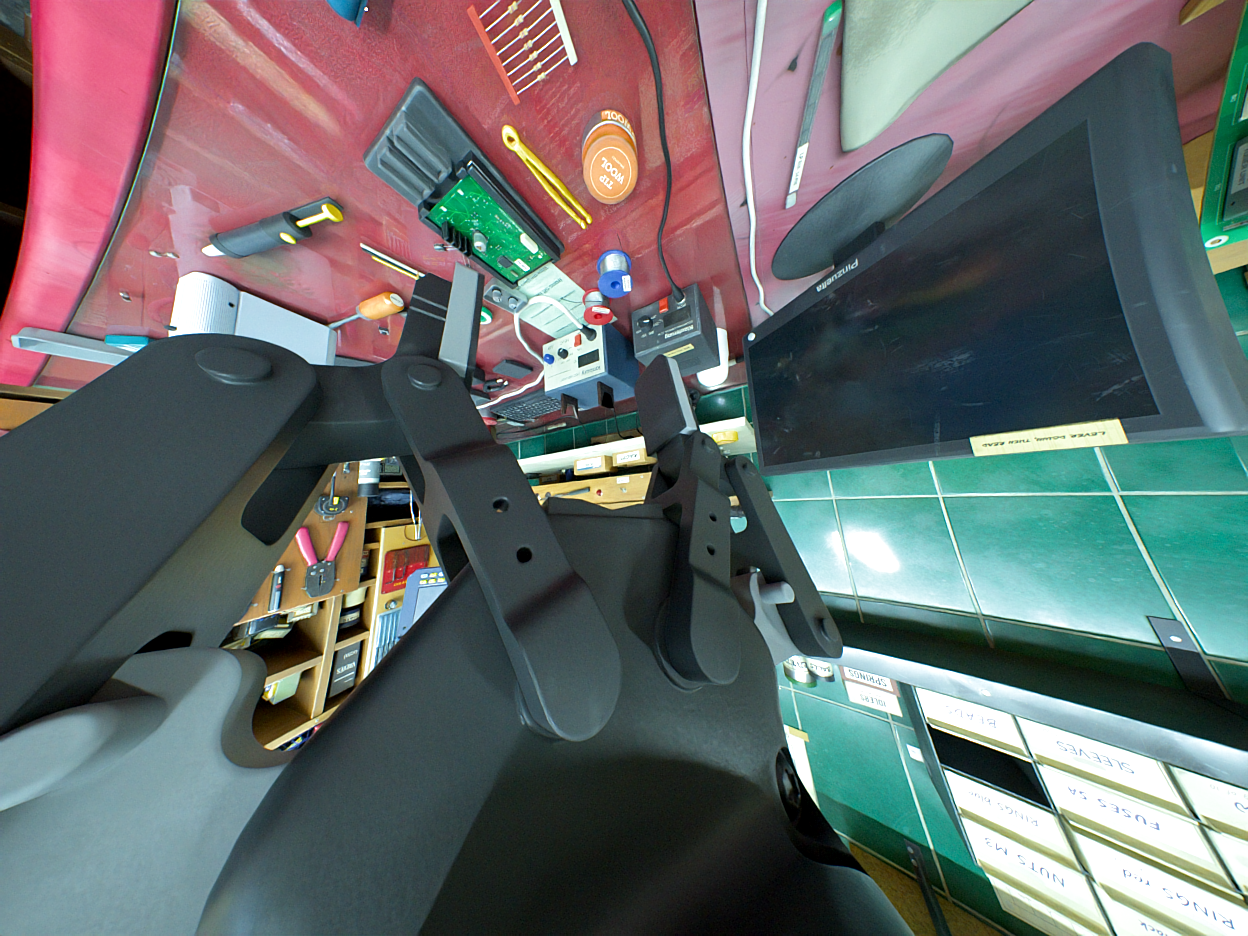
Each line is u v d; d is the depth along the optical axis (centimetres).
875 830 83.2
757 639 7.1
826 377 42.9
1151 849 58.0
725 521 7.6
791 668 83.8
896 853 81.6
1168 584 67.5
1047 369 28.1
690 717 5.4
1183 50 35.1
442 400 5.7
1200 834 56.7
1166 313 25.0
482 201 33.7
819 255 46.3
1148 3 31.4
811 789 88.9
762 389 52.8
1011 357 29.6
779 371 49.7
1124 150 26.8
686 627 5.4
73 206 40.2
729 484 10.3
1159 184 25.9
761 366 53.0
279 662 109.9
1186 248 25.3
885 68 28.8
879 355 37.5
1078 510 71.6
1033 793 64.0
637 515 7.1
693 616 5.4
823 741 88.0
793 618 8.4
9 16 91.5
